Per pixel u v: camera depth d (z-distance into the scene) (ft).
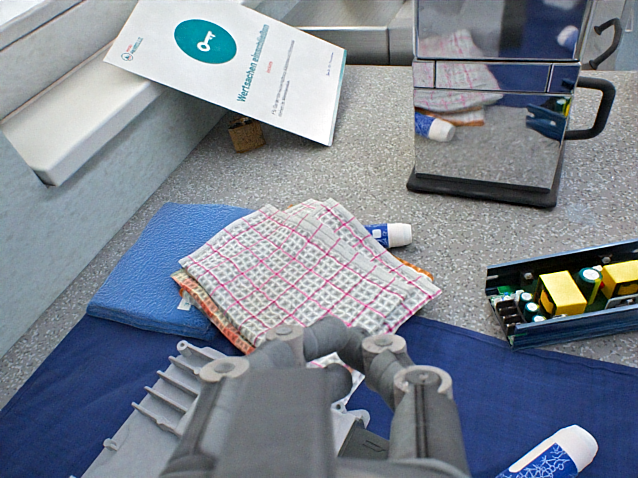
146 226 1.803
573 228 1.516
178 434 1.155
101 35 2.203
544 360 1.232
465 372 1.249
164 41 2.016
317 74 2.264
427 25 1.338
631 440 1.072
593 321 1.199
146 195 2.057
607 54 2.647
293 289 1.411
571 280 1.252
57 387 1.455
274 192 1.920
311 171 1.971
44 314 1.684
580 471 1.048
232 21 2.230
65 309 1.682
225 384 0.424
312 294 1.382
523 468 0.997
